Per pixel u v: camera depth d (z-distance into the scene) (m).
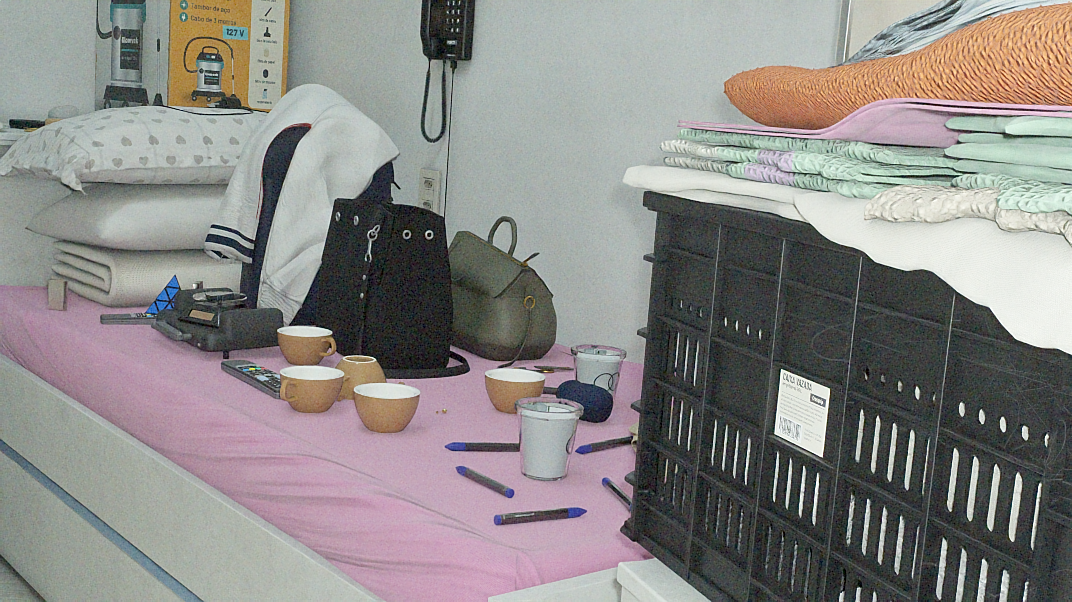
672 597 1.008
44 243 2.907
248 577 1.684
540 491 1.587
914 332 0.783
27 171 2.764
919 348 0.778
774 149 0.944
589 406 1.918
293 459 1.654
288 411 1.888
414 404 1.803
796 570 0.900
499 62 2.807
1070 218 0.631
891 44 0.949
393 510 1.464
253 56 3.338
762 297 0.947
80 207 2.647
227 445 1.775
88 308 2.594
